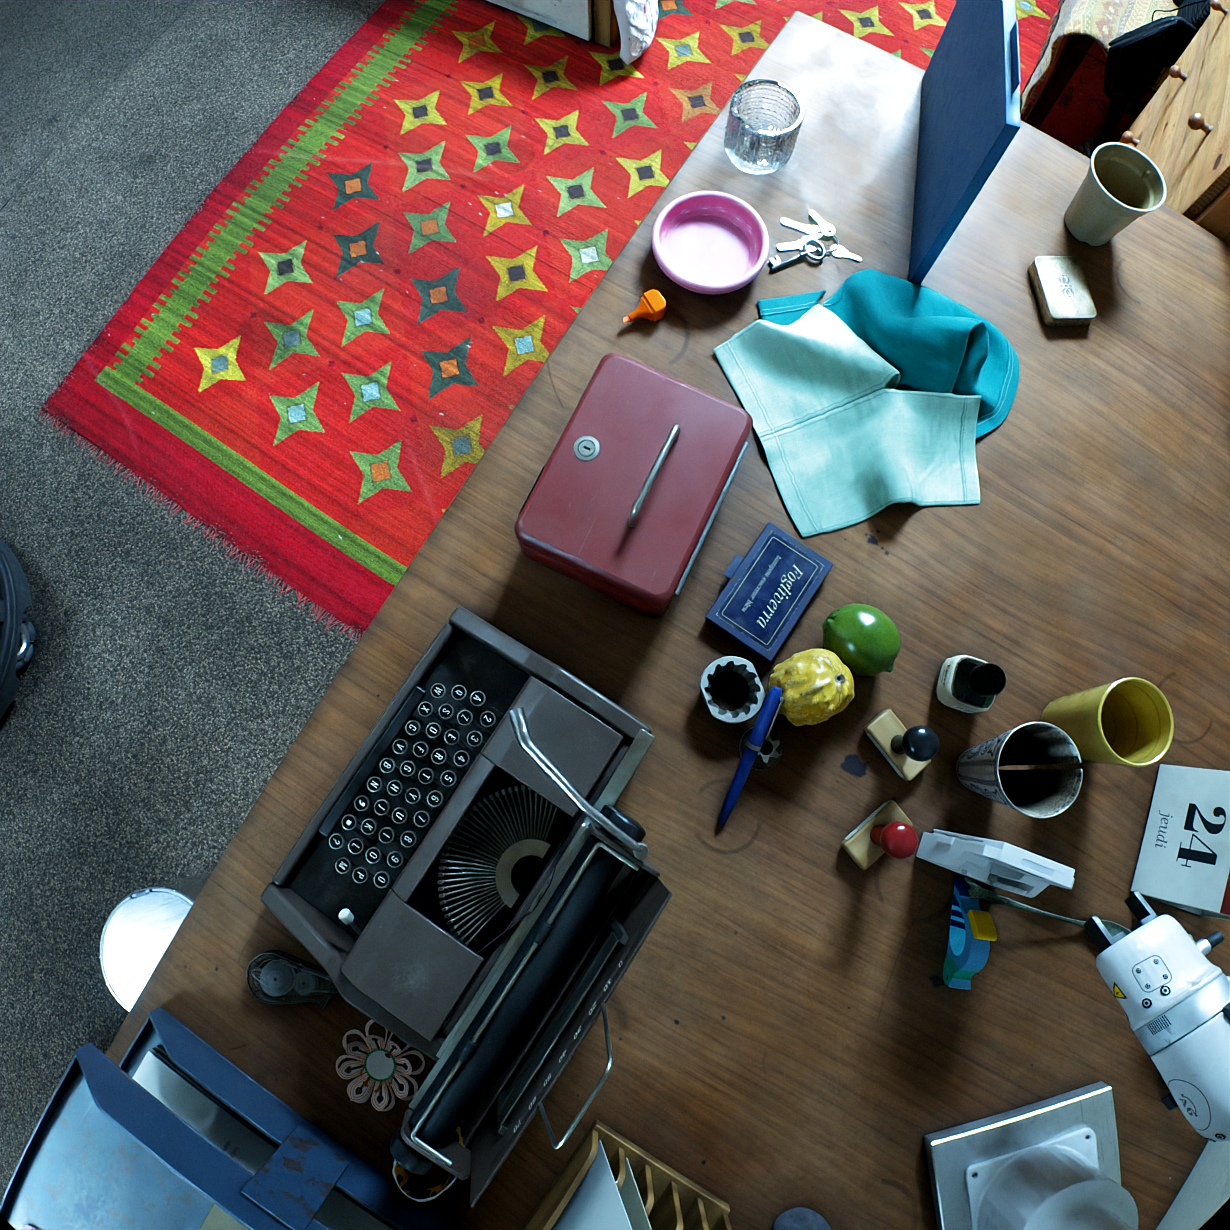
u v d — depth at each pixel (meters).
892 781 0.669
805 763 0.672
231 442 1.527
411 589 0.706
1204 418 0.749
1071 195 0.810
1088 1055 0.615
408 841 0.588
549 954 0.530
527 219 1.643
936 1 1.815
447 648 0.682
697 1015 0.626
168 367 1.566
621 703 0.683
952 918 0.638
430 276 1.611
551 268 1.615
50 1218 0.482
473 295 1.600
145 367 1.566
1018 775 0.636
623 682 0.687
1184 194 0.878
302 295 1.602
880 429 0.713
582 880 0.541
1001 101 0.571
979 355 0.707
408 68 1.745
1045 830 0.659
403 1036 0.547
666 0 1.798
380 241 1.632
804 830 0.660
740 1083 0.614
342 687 0.686
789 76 0.841
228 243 1.633
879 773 0.670
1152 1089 0.606
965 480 0.728
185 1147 0.483
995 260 0.787
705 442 0.661
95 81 1.763
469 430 1.533
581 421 0.665
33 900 1.329
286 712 1.412
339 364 1.565
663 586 0.633
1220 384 0.759
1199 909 0.640
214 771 1.387
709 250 0.776
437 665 0.678
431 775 0.609
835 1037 0.622
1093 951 0.635
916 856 0.652
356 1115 0.606
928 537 0.718
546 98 1.721
